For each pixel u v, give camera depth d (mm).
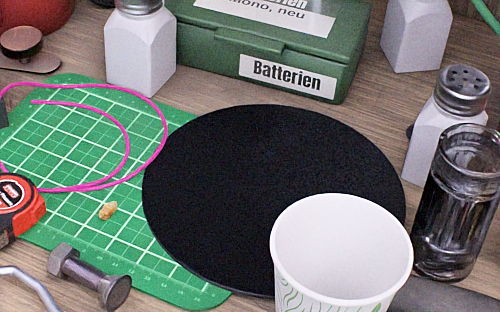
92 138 671
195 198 626
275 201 629
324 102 725
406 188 656
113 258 585
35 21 751
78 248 589
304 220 497
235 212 618
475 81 603
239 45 695
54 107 695
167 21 688
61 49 757
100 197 625
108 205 610
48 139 667
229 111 699
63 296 563
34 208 590
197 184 637
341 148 675
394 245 485
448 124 609
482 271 600
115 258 585
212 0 731
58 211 613
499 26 697
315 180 647
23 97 707
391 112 721
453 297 546
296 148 672
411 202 645
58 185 631
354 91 739
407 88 747
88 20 792
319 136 684
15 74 728
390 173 658
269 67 717
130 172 646
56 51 755
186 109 708
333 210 499
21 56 711
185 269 582
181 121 692
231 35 697
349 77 713
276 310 497
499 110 733
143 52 682
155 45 684
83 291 567
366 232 501
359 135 687
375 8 836
